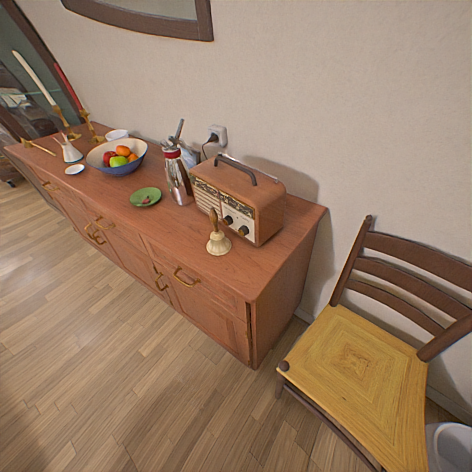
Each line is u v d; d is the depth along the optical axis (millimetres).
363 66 645
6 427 1344
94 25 1160
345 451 1157
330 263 1137
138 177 1159
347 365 965
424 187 722
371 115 694
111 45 1162
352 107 710
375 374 939
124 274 1894
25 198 2644
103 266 1959
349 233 975
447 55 575
